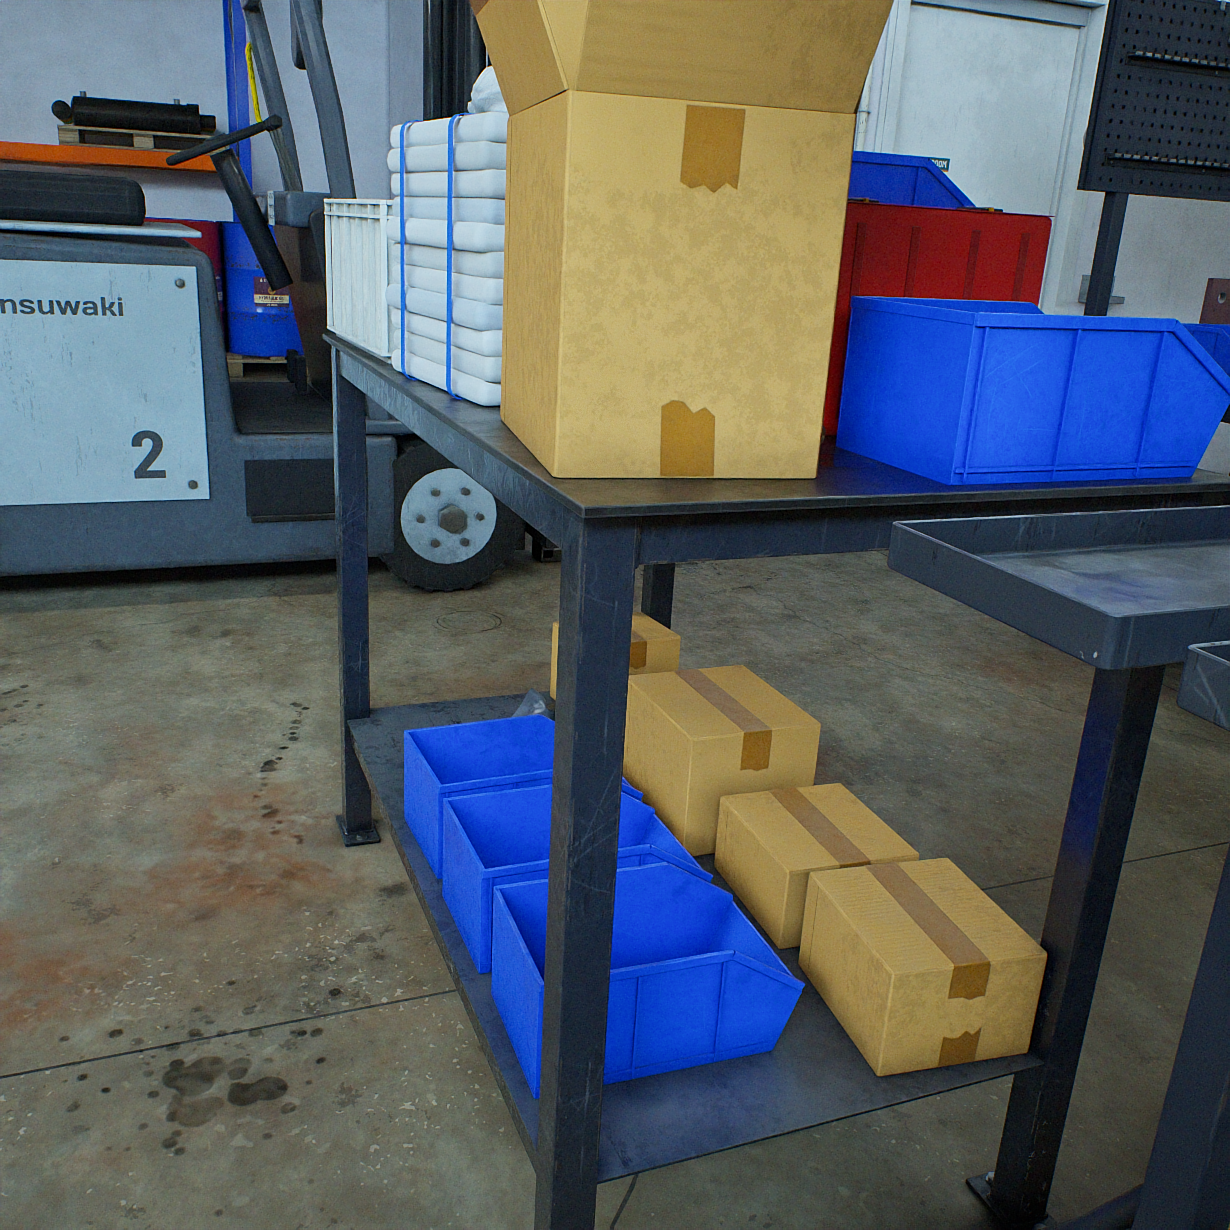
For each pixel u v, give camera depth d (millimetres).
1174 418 1120
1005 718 3033
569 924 1049
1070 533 922
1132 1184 1537
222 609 3517
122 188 3364
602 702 987
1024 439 1062
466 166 1281
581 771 1001
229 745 2638
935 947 1344
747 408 1005
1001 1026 1364
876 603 3931
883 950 1333
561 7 1146
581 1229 1176
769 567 4284
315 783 2486
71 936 1927
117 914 1993
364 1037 1730
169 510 3389
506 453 1080
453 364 1396
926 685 3228
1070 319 1033
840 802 1720
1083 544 931
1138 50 3232
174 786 2439
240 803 2385
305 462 3486
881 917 1398
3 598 3506
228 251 8139
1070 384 1056
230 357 8179
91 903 2020
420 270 1467
